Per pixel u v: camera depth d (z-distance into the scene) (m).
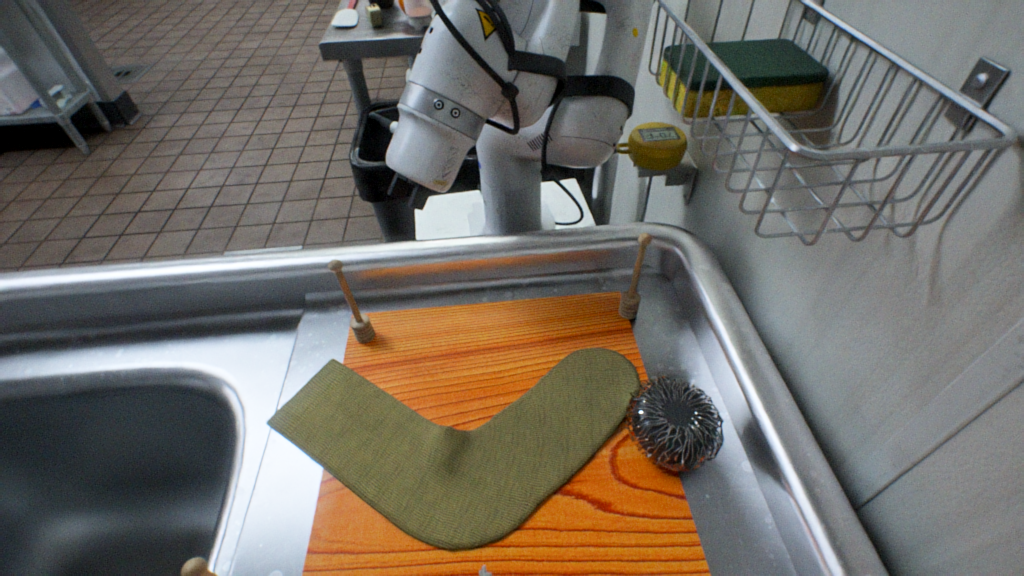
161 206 2.206
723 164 0.554
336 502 0.399
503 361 0.491
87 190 2.307
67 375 0.523
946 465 0.301
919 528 0.325
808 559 0.342
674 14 0.366
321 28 3.747
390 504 0.393
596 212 0.882
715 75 0.361
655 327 0.520
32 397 0.521
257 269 0.527
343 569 0.365
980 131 0.263
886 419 0.346
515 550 0.371
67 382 0.521
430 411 0.454
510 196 0.616
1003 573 0.271
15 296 0.514
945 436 0.298
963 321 0.282
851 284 0.369
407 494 0.398
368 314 0.538
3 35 2.119
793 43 0.400
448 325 0.524
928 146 0.233
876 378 0.352
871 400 0.359
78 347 0.547
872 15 0.328
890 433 0.343
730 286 0.496
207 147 2.555
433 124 0.419
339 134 2.627
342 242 2.014
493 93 0.427
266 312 0.565
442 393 0.467
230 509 0.422
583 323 0.522
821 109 0.378
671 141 0.592
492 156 0.580
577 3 0.463
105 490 0.658
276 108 2.843
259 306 0.558
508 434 0.432
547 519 0.386
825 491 0.351
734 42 0.403
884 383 0.345
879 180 0.319
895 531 0.346
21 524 0.622
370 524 0.386
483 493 0.398
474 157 1.037
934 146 0.234
